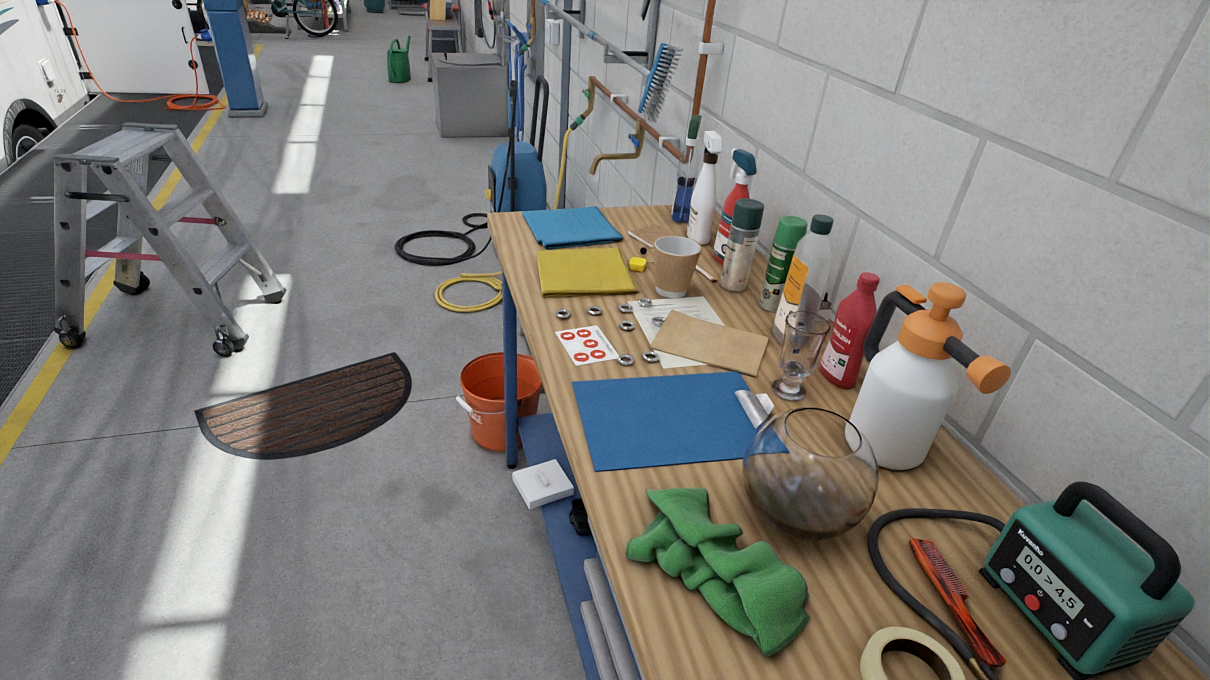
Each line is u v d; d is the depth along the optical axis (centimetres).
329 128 518.0
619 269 153.5
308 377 258.7
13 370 250.6
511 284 148.3
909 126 118.6
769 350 131.5
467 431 239.6
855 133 132.7
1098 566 75.0
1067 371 94.5
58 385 245.1
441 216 394.3
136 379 251.0
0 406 233.8
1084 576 74.6
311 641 169.9
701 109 197.7
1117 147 84.8
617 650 100.1
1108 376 89.1
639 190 256.5
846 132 135.3
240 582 182.5
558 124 371.5
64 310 259.0
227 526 197.8
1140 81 81.4
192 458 219.5
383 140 502.9
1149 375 84.0
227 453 222.5
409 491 214.1
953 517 95.6
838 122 137.4
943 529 95.5
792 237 134.2
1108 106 85.3
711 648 77.6
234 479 213.2
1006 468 106.3
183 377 253.9
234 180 418.3
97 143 243.0
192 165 265.9
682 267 140.6
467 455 229.5
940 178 113.1
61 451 218.1
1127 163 83.7
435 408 249.0
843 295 141.7
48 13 502.1
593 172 237.3
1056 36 90.9
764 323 140.0
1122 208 85.0
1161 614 71.2
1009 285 102.2
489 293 322.8
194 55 550.6
